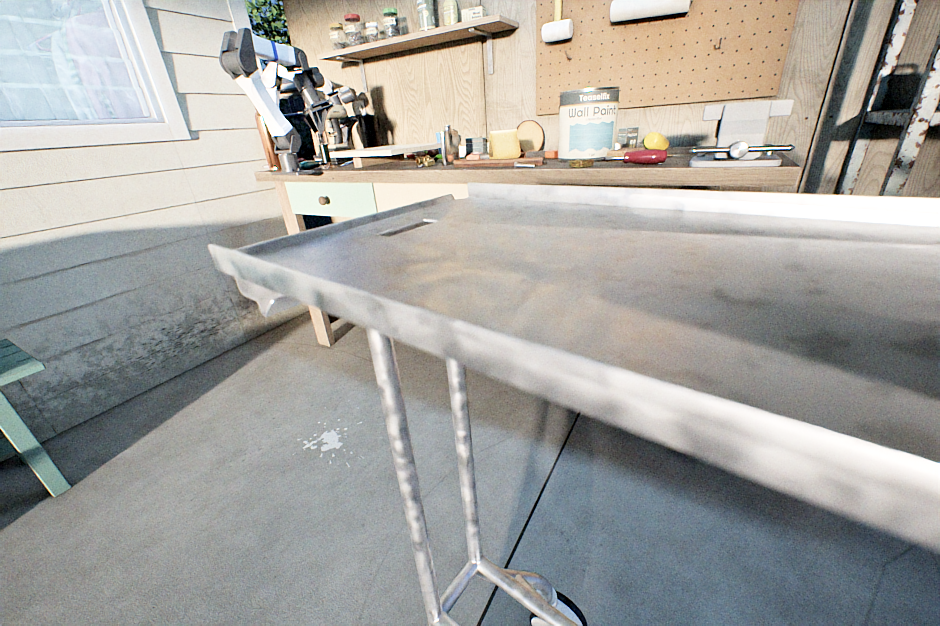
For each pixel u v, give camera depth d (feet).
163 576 3.284
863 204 1.018
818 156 4.050
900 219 0.987
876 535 3.195
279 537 3.534
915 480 0.280
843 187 3.965
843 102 3.804
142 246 5.503
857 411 0.413
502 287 0.789
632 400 0.400
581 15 4.506
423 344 0.591
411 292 0.798
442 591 3.031
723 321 0.604
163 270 5.772
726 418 0.347
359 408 5.115
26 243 4.560
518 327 0.631
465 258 0.978
